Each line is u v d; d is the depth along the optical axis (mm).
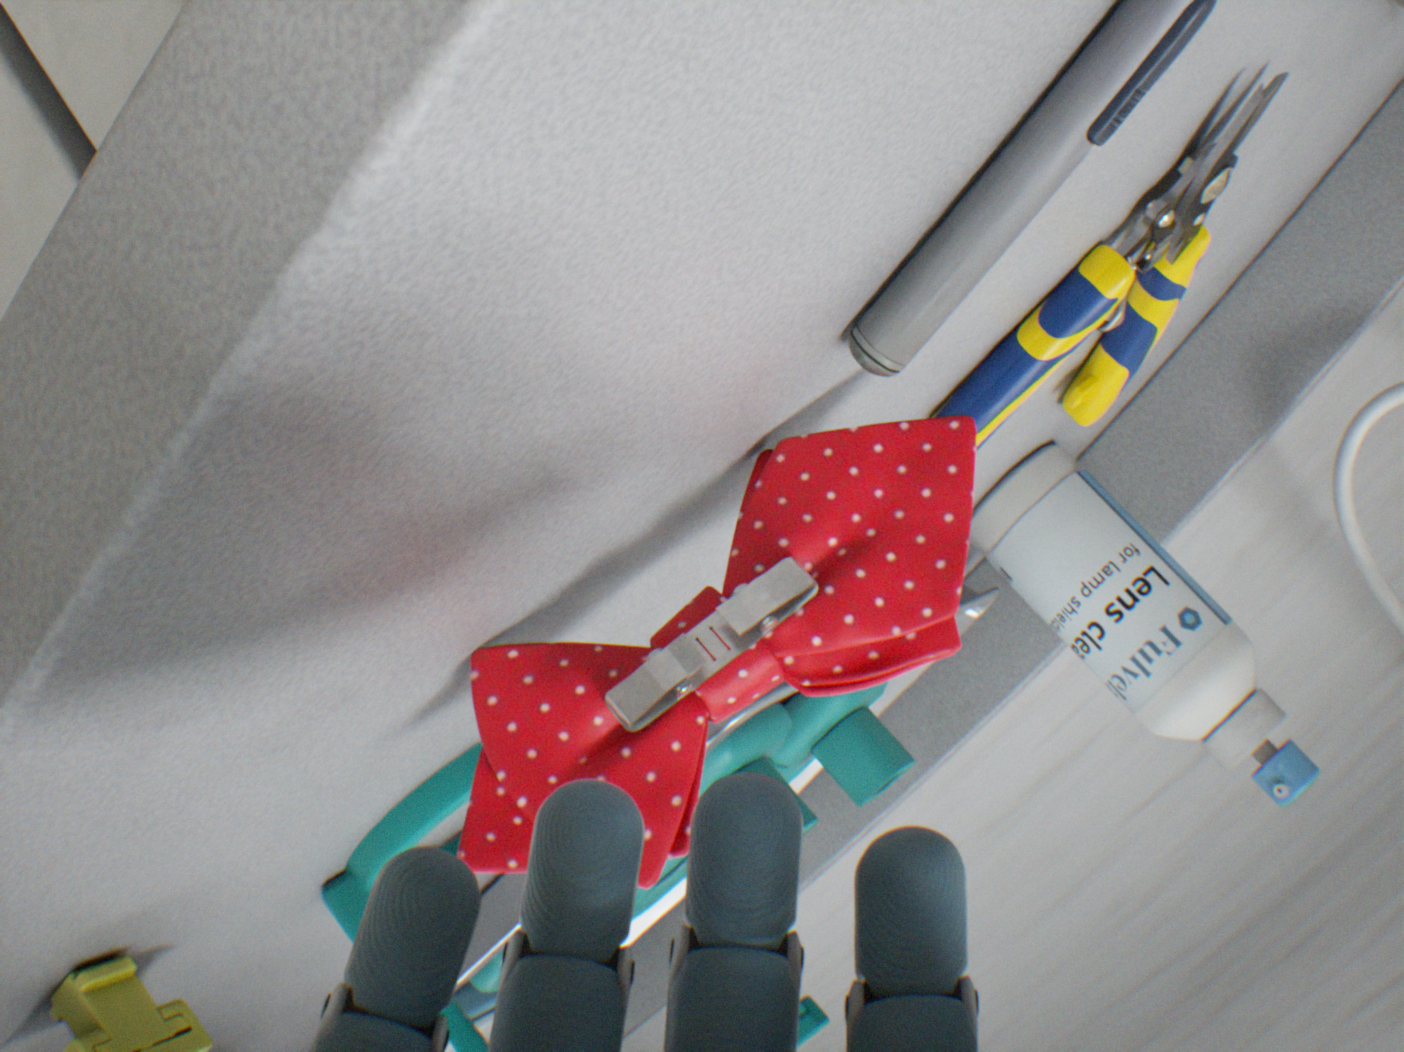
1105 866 543
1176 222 382
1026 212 279
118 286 190
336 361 189
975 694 568
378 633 255
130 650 206
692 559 335
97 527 189
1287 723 513
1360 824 492
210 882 293
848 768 498
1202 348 536
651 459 278
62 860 241
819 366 301
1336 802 499
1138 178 359
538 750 276
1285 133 434
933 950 176
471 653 290
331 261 174
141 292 187
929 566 287
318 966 397
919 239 289
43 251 199
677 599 350
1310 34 380
